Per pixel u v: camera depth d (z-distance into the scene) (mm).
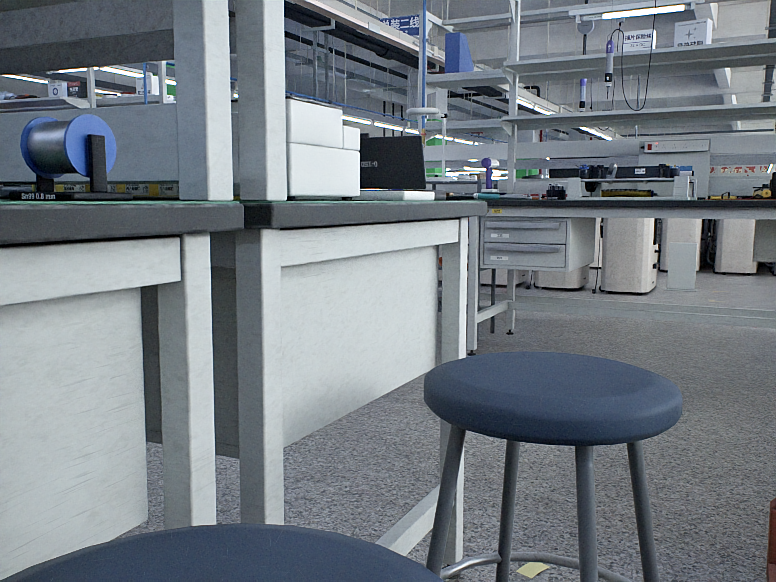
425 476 2105
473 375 986
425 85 4506
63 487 688
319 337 1084
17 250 580
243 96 829
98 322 713
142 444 775
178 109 745
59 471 683
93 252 646
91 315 705
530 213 3514
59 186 1108
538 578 1547
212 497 804
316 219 905
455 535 1525
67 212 577
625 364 1057
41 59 1000
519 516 1845
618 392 904
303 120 934
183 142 747
